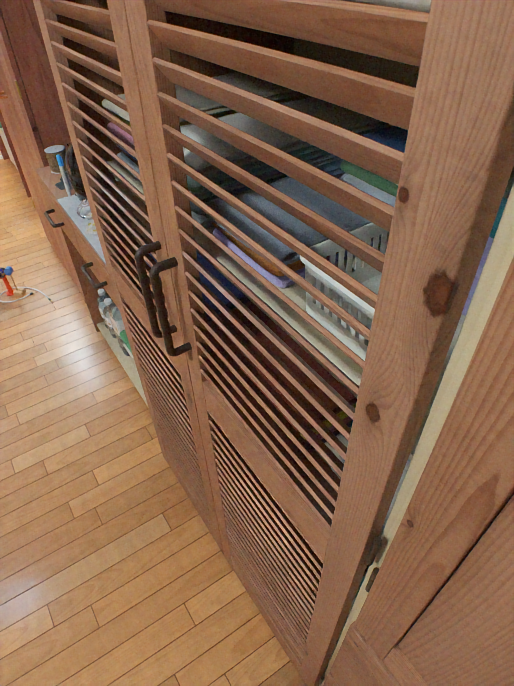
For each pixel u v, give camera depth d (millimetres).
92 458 1721
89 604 1344
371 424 369
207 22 874
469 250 232
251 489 809
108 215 871
